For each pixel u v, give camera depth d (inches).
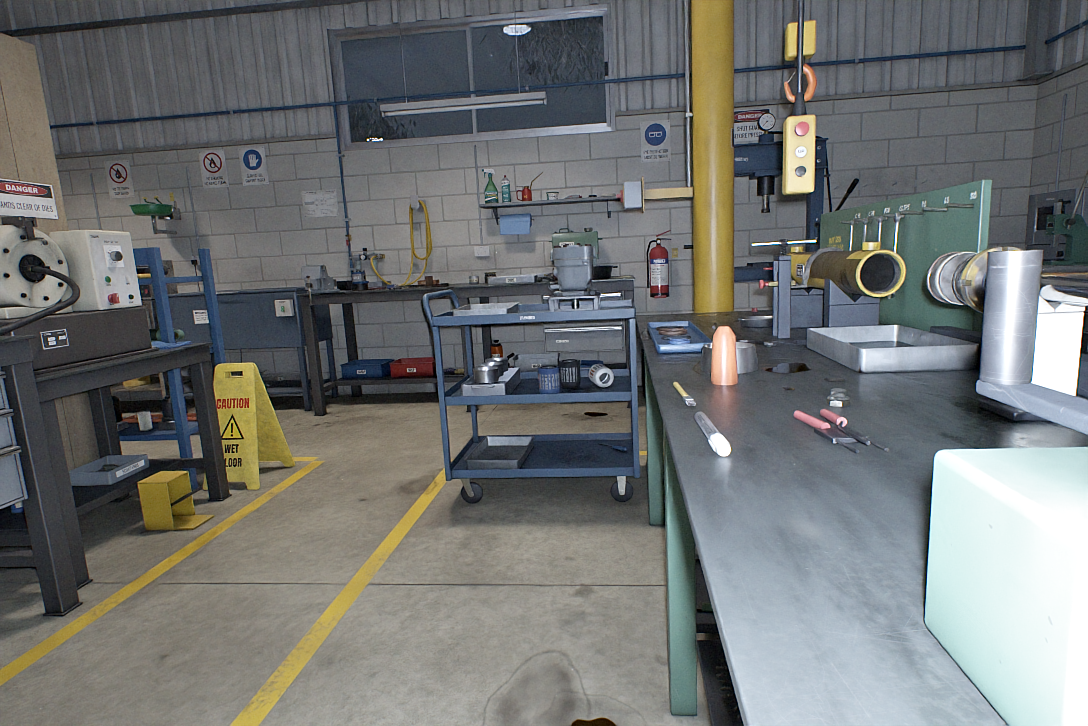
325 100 193.33
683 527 52.66
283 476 127.96
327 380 202.62
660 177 187.35
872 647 13.68
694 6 96.71
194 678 64.66
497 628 70.76
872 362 42.59
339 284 187.30
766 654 13.63
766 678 12.86
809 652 13.62
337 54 192.39
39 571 77.49
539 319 99.20
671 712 55.94
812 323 68.81
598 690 59.75
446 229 196.55
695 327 68.20
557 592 77.77
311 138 194.53
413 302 201.85
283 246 202.85
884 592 15.81
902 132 178.52
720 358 41.29
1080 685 9.41
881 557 17.59
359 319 204.69
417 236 197.91
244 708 59.73
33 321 75.90
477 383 105.71
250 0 189.30
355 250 200.72
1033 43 167.08
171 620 75.92
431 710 58.21
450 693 60.39
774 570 17.18
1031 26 167.65
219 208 202.73
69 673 66.57
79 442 114.03
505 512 103.59
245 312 183.47
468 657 65.79
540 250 194.80
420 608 75.73
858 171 181.52
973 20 171.06
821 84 178.55
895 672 12.84
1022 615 10.58
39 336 83.94
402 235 198.33
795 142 51.88
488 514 103.13
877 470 24.36
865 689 12.40
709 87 97.09
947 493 12.92
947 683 12.45
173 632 73.31
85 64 198.45
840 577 16.64
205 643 70.76
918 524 19.52
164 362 101.99
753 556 18.02
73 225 208.85
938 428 29.42
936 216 56.04
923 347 42.08
